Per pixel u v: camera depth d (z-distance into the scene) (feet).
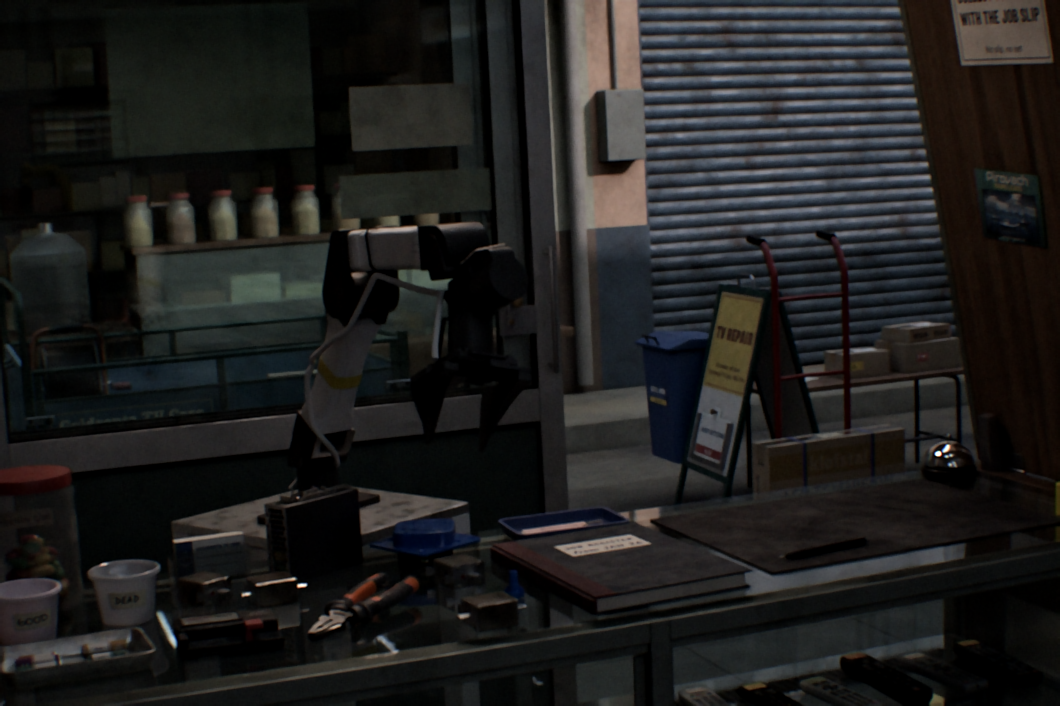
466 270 6.693
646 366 21.303
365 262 7.312
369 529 7.682
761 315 19.264
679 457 20.813
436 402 6.628
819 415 26.916
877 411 27.312
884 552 6.667
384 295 7.505
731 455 19.374
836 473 18.405
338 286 7.411
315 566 6.772
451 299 6.786
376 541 6.980
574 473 23.876
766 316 19.254
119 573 6.362
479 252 6.847
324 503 6.794
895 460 18.705
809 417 19.612
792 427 20.251
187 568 6.775
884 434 18.603
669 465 24.097
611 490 22.593
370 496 8.265
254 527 7.835
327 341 7.565
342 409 7.822
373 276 7.280
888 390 27.346
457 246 6.773
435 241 6.767
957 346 22.180
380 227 7.476
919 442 23.097
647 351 21.210
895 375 21.748
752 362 19.276
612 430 25.614
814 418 19.599
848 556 6.639
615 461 24.613
